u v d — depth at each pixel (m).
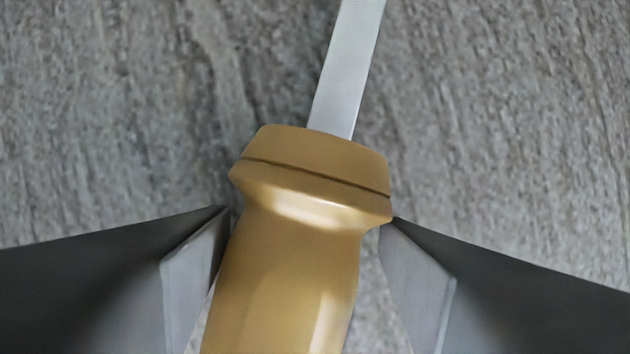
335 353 0.079
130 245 0.053
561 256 0.113
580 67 0.112
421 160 0.109
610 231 0.114
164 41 0.104
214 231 0.081
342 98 0.086
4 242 0.101
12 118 0.101
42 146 0.102
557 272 0.054
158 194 0.105
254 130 0.106
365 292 0.109
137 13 0.103
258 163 0.076
